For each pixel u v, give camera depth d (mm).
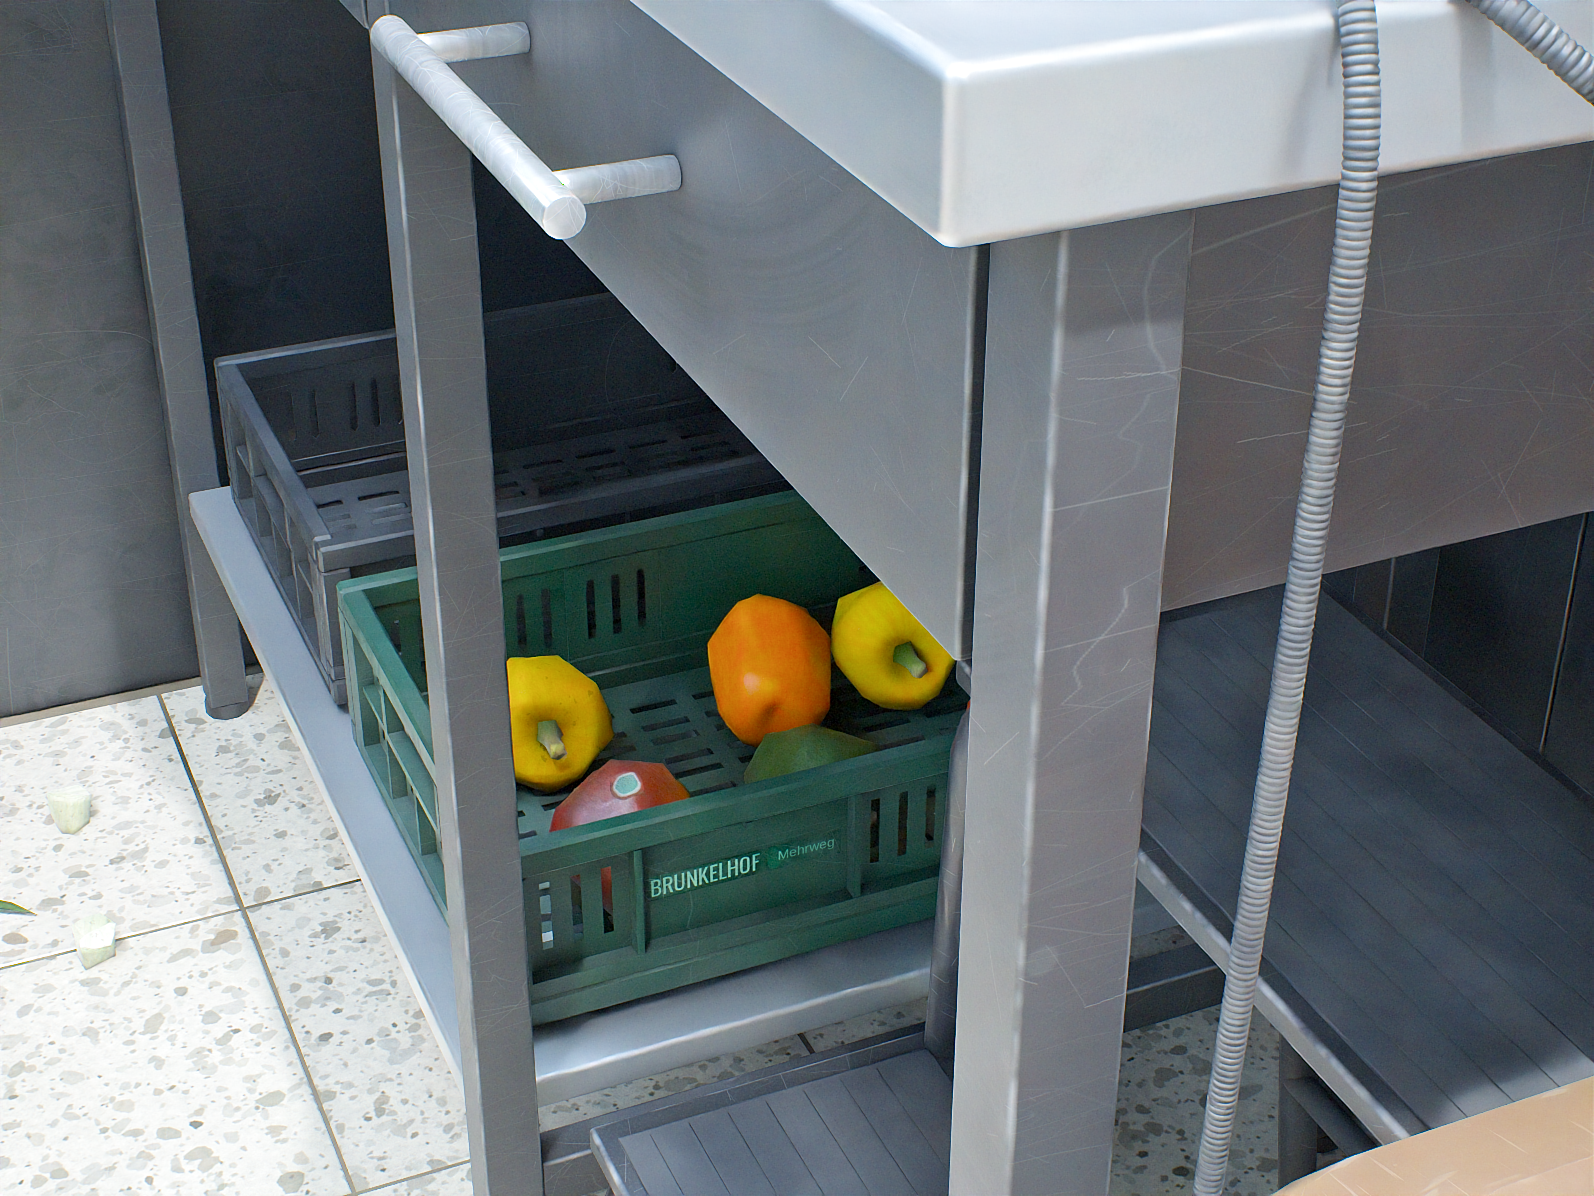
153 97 1640
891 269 536
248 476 1718
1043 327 475
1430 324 549
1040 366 480
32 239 1723
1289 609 495
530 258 1886
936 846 1326
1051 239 465
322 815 1778
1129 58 436
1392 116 466
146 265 1696
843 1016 1302
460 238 969
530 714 1398
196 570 1817
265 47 1726
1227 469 545
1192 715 1089
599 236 726
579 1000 1261
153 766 1833
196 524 1771
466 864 1115
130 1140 1485
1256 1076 1537
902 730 1491
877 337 551
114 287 1763
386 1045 1561
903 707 1499
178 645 1920
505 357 1779
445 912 1325
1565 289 561
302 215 1795
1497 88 473
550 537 1537
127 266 1760
